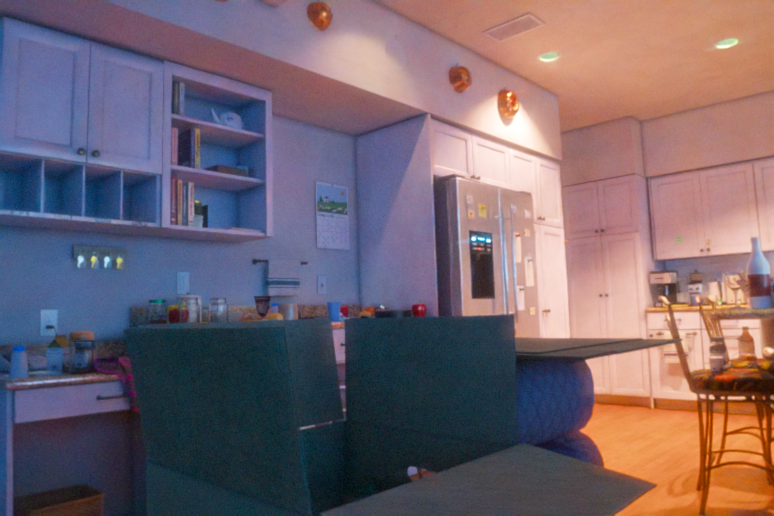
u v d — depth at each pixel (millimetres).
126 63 2607
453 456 1099
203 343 797
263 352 702
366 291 3931
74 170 2537
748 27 3757
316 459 1247
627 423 4656
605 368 5572
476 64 4082
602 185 5682
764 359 3203
